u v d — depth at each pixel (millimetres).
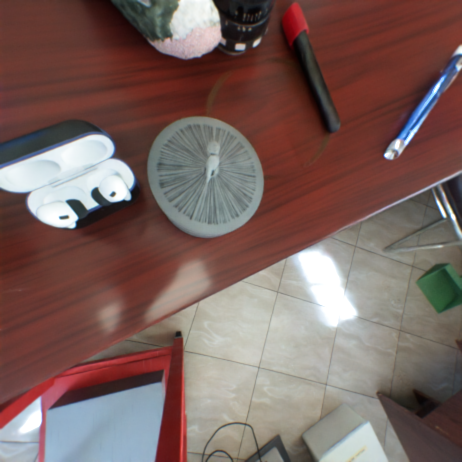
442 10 271
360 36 245
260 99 215
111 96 184
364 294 1353
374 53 248
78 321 170
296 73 226
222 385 1121
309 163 225
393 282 1405
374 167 243
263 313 1193
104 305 174
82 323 171
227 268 199
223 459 1107
